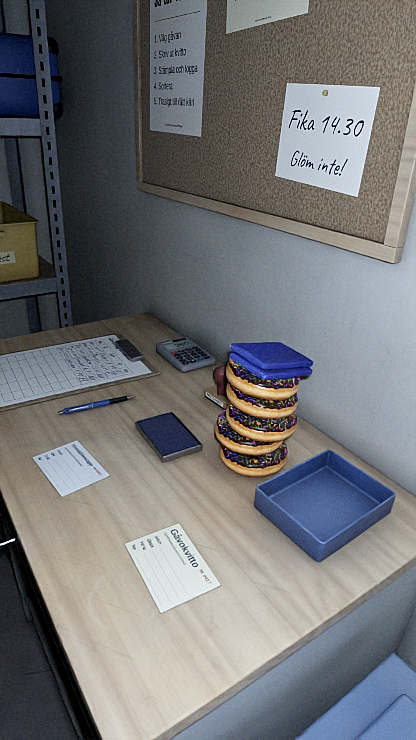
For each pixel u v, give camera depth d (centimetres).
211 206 89.5
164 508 62.8
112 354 101.9
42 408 83.0
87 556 55.3
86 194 145.8
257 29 69.9
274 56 68.5
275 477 64.1
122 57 107.9
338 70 60.1
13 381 89.8
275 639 47.1
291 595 51.7
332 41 59.7
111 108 118.4
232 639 46.9
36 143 163.9
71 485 65.7
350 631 58.5
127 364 98.0
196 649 45.9
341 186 64.1
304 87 65.2
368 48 55.8
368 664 70.2
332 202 66.2
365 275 65.9
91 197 142.9
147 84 99.4
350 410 74.3
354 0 55.7
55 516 60.6
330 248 70.0
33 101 124.0
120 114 115.2
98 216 141.7
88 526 59.4
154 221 113.3
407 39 51.6
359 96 58.4
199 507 63.3
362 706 53.8
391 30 52.9
